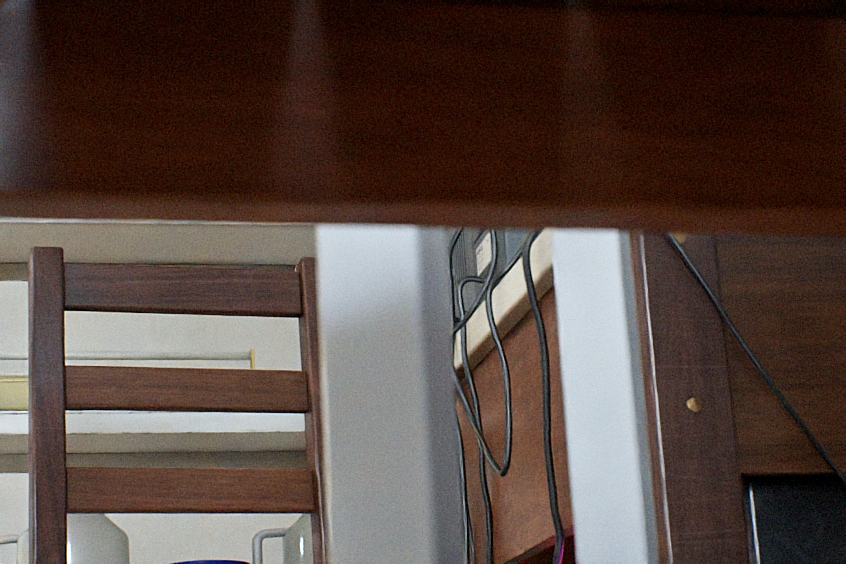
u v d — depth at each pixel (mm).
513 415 1867
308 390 2211
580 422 934
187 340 4003
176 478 2125
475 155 433
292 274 2269
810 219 451
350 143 428
